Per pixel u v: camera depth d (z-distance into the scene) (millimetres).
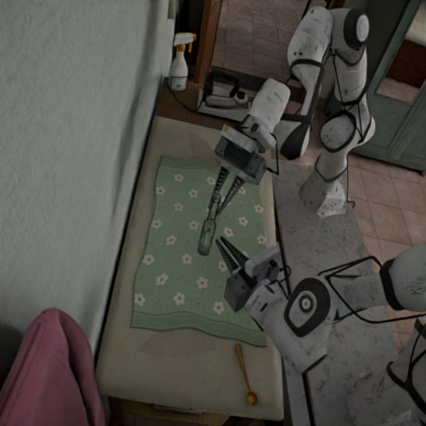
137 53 886
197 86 1618
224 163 956
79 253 608
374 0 2438
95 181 653
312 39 1012
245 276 813
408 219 2602
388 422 959
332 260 1370
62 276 525
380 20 2321
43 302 453
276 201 1485
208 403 868
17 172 330
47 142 394
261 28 3860
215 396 878
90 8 466
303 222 1450
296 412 1357
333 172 1354
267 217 1245
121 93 768
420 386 766
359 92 1185
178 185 1243
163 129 1391
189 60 2961
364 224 2474
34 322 306
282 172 1593
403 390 874
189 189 1242
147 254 1065
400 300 633
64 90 422
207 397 874
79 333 399
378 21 2348
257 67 3363
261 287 755
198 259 1091
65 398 368
